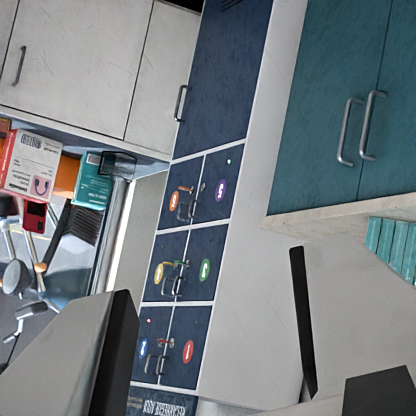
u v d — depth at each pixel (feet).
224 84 10.237
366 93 7.776
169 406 9.494
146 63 11.767
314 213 7.917
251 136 9.509
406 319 0.385
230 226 9.362
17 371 0.438
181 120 10.867
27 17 11.290
